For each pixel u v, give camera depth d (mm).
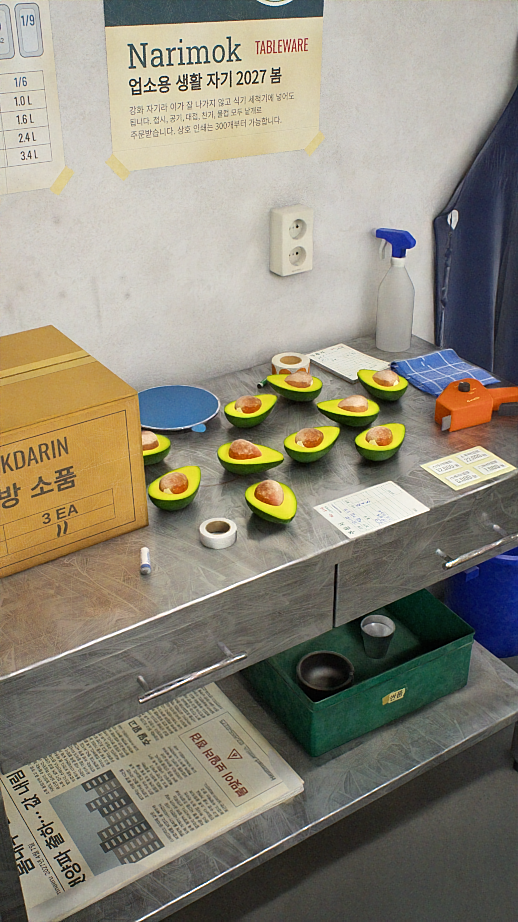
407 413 1761
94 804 1762
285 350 1978
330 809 1769
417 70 1861
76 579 1340
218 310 1846
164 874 1654
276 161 1775
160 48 1564
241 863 1672
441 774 2117
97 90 1538
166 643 1320
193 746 1880
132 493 1409
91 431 1324
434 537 1549
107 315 1720
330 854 1942
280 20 1659
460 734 1924
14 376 1386
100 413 1320
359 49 1770
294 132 1769
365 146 1870
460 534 1584
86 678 1267
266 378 1871
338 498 1514
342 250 1948
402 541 1508
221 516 1473
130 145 1607
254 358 1943
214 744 1884
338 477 1568
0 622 1261
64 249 1622
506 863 1920
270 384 1806
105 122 1568
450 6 1839
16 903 1400
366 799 1803
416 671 1920
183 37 1577
